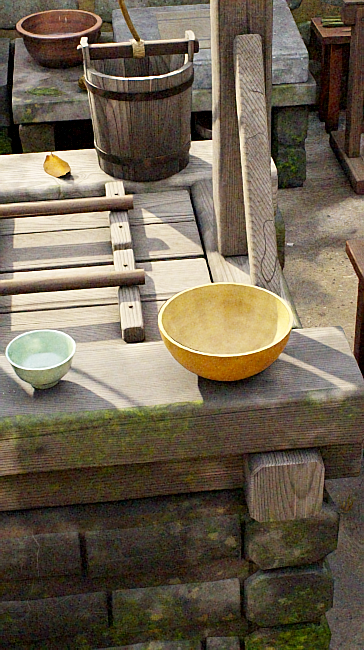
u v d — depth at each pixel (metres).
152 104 2.216
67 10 3.894
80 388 1.723
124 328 1.841
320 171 3.960
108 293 1.995
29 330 1.901
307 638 2.053
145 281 2.026
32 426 1.667
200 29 3.687
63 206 2.155
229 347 1.788
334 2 4.169
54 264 2.085
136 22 3.738
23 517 1.856
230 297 1.803
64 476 1.817
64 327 1.907
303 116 3.702
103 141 2.304
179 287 2.005
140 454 1.718
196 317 1.798
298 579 1.961
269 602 1.986
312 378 1.726
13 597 1.930
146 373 1.750
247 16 1.800
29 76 3.728
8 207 2.149
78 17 3.889
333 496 2.544
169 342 1.671
